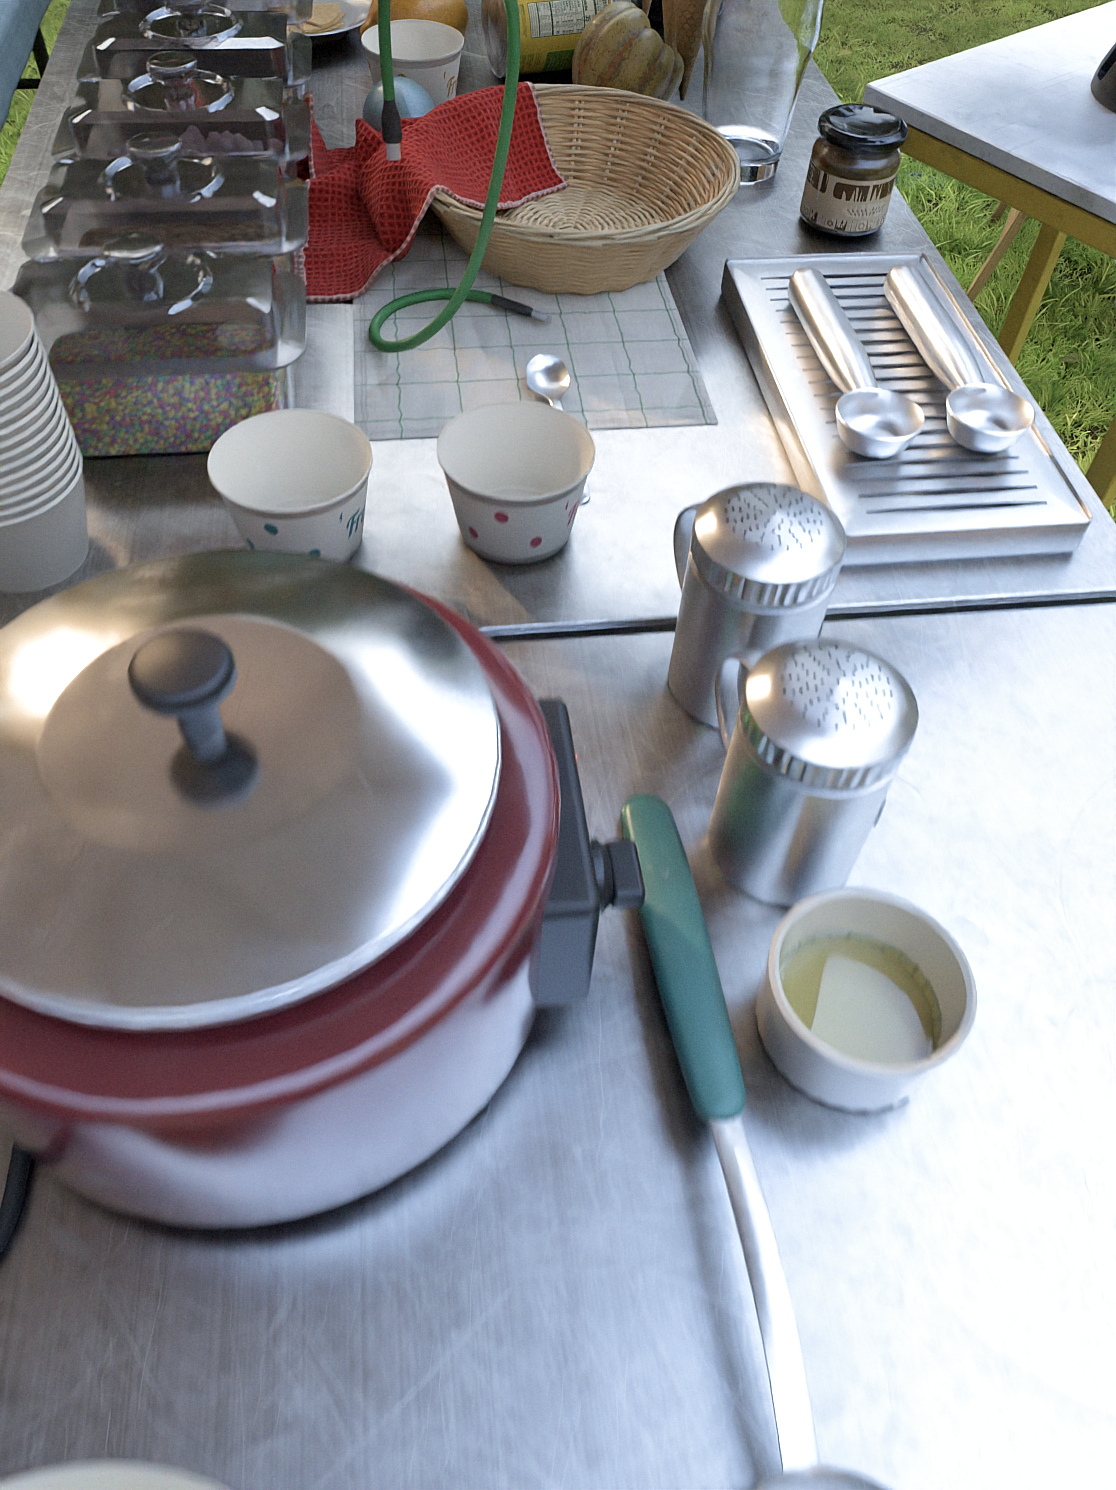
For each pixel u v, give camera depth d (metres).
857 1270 0.406
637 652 0.592
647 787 0.538
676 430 0.714
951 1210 0.420
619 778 0.540
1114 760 0.559
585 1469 0.365
